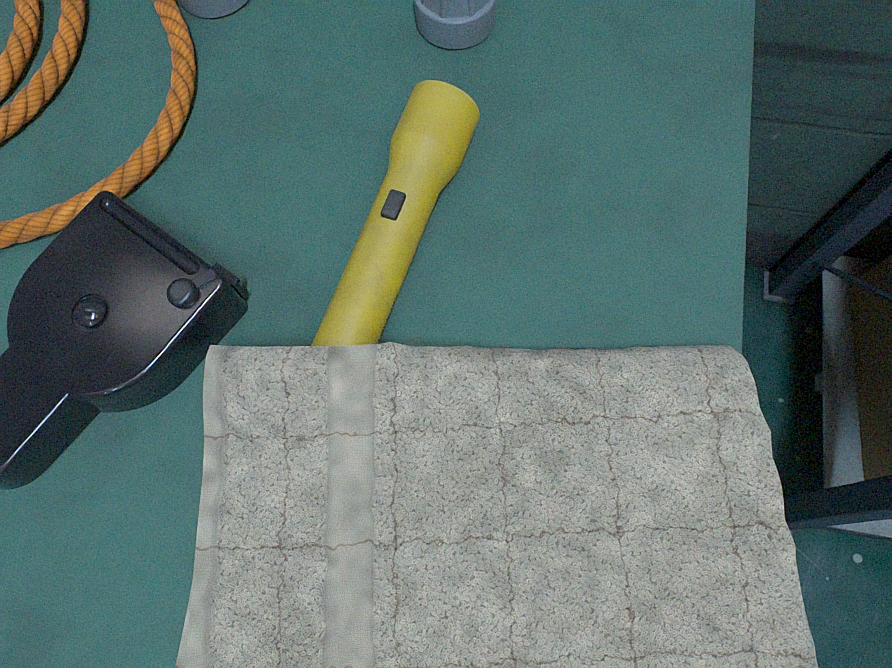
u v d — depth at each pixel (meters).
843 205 0.988
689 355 0.293
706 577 0.263
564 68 0.364
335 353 0.276
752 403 0.281
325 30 0.376
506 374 0.291
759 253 1.198
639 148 0.347
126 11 0.384
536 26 0.374
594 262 0.326
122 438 0.302
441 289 0.323
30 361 0.286
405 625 0.260
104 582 0.282
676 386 0.287
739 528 0.267
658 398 0.286
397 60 0.369
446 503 0.275
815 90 0.816
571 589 0.263
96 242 0.299
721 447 0.277
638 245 0.328
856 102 0.823
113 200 0.307
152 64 0.371
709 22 0.373
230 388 0.278
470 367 0.290
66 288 0.294
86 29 0.380
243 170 0.347
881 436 0.965
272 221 0.337
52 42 0.377
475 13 0.351
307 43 0.374
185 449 0.300
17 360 0.286
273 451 0.281
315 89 0.363
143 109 0.361
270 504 0.276
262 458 0.281
